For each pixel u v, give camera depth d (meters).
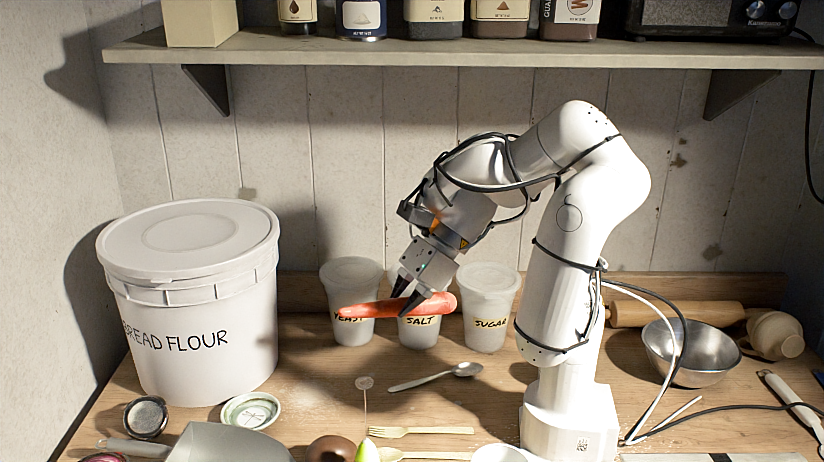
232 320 1.043
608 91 1.204
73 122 1.090
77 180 1.105
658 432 1.053
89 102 1.146
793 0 0.976
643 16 0.995
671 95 1.208
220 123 1.215
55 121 1.034
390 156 1.249
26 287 0.956
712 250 1.349
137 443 0.945
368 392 1.135
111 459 0.837
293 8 0.994
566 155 0.824
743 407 1.106
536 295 0.800
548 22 1.005
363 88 1.192
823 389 1.158
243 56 0.917
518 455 0.877
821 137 1.248
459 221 0.961
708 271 1.371
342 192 1.279
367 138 1.233
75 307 1.100
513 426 1.062
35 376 0.981
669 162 1.266
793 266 1.370
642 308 1.302
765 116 1.228
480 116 1.218
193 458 0.978
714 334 1.212
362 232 1.318
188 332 1.019
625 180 0.774
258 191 1.275
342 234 1.319
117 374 1.171
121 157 1.240
